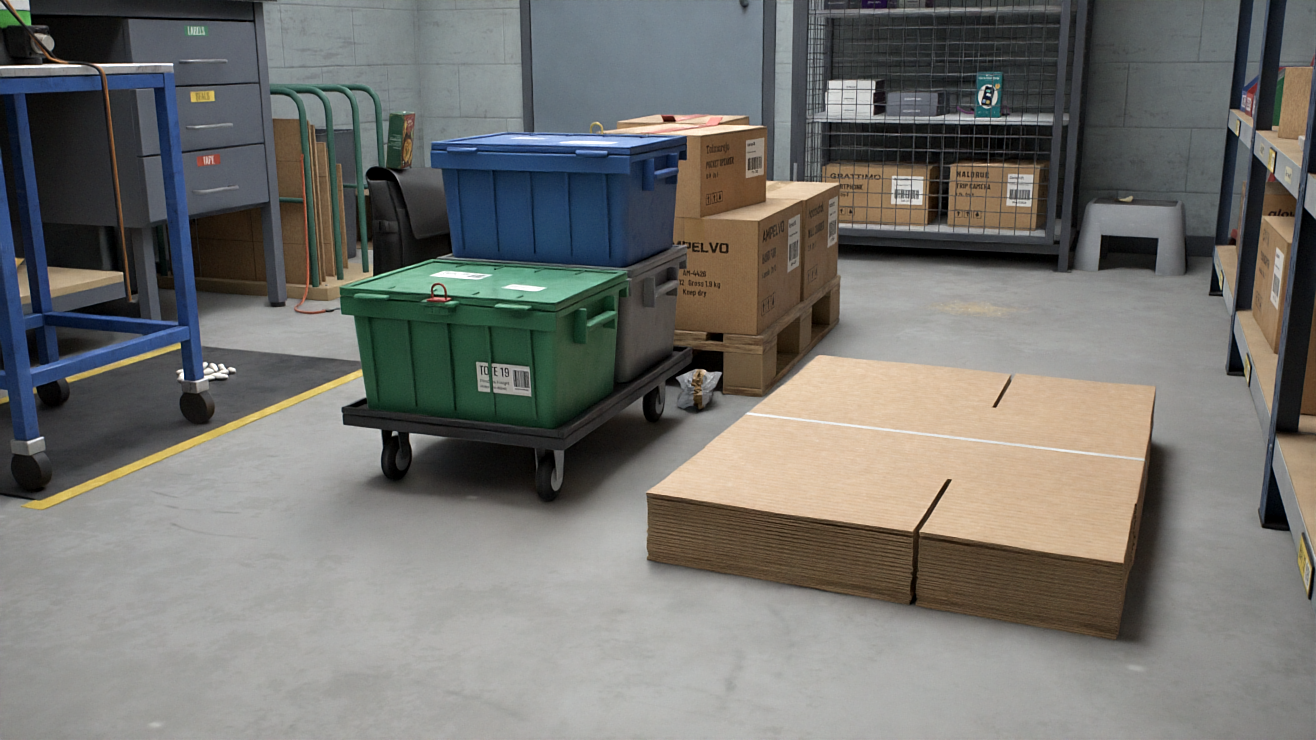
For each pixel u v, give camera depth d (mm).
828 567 1723
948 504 1763
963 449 2004
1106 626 1585
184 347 2477
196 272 3956
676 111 5019
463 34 5291
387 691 1470
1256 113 2710
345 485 2168
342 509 2055
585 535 1937
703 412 2587
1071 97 4014
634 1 4974
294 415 2587
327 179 3872
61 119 3189
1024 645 1572
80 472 2230
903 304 3657
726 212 2736
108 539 1935
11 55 2172
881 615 1658
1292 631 1604
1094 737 1362
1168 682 1478
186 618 1663
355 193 4515
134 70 2269
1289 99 2487
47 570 1821
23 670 1526
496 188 2282
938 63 4617
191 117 3269
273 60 4498
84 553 1882
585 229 2240
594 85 5120
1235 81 3621
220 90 3363
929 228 4335
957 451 1994
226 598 1723
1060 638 1590
